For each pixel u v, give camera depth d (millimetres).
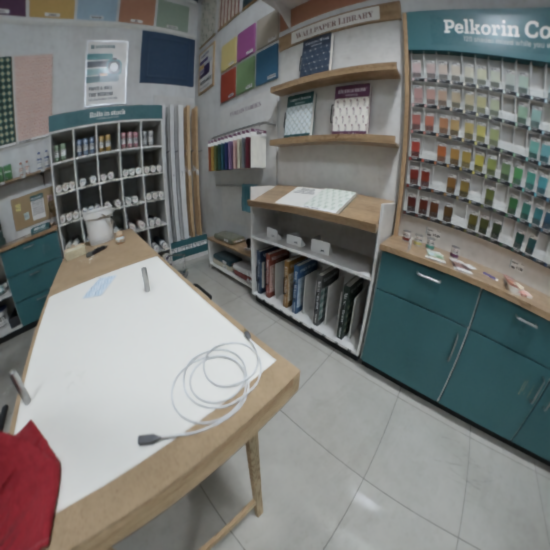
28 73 953
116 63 1782
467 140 851
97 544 124
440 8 652
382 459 919
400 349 1208
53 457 163
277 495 814
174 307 544
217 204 3051
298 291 1845
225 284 2617
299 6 1320
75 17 1093
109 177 1957
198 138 3036
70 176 1853
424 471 808
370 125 1323
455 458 808
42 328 397
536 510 371
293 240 1786
